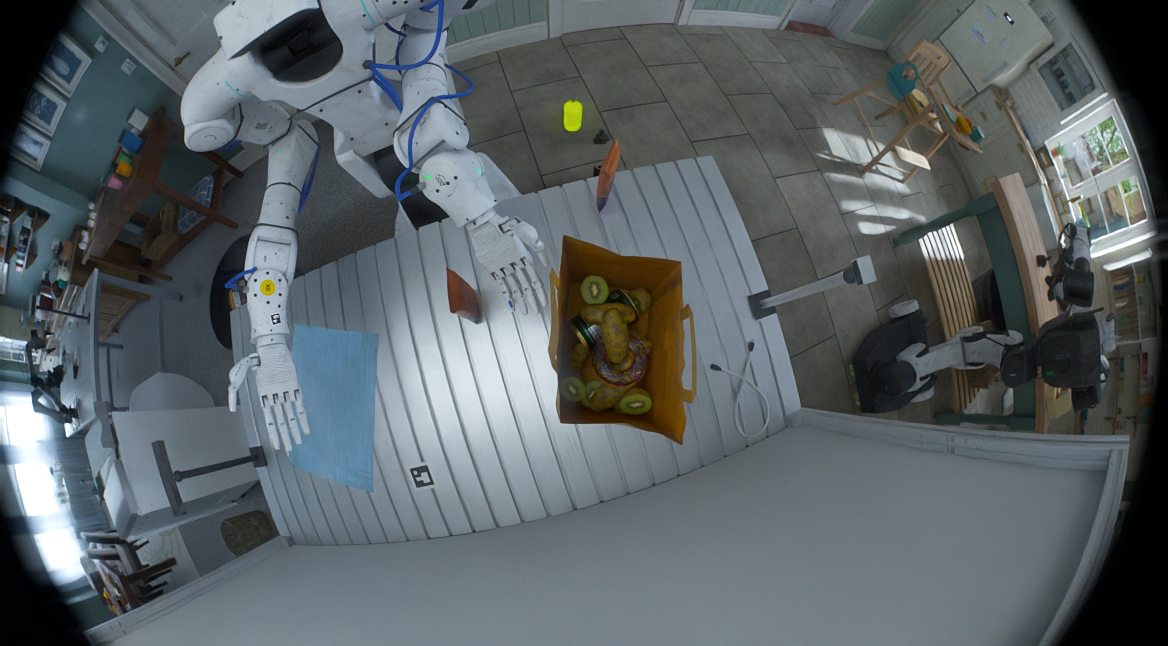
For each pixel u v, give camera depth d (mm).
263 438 646
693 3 1572
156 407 669
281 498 624
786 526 355
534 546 534
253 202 1490
